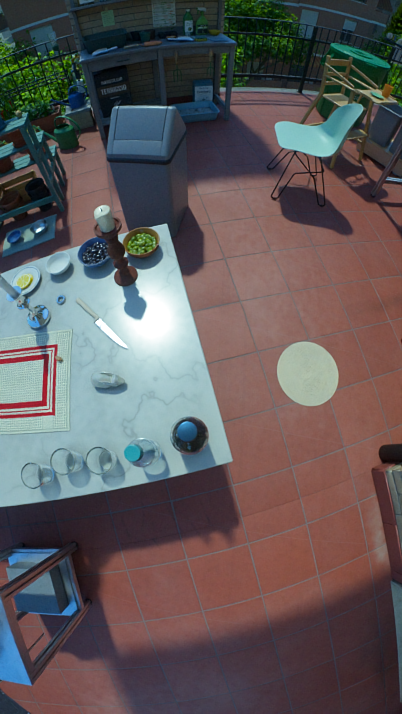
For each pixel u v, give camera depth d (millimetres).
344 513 1361
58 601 1019
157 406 747
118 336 796
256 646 1159
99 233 627
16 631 626
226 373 1560
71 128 1954
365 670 1065
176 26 1442
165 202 1484
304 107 2425
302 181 1992
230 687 1076
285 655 1135
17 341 790
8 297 659
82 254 837
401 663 1053
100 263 813
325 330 1633
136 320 809
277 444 1463
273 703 1029
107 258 816
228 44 1439
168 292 833
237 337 1614
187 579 1275
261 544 1326
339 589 1243
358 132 1812
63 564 1149
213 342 1605
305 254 1778
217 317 1645
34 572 866
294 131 1569
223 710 1021
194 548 1322
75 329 802
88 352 784
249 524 1355
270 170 2018
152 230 844
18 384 755
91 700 1018
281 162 2057
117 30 1345
